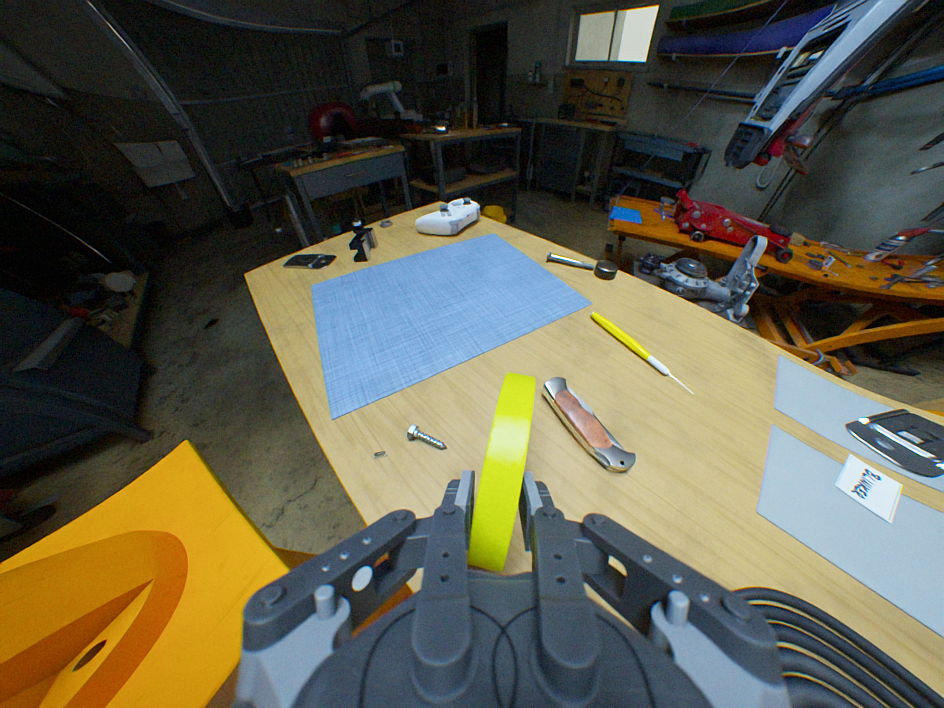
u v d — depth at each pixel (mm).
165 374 1287
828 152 1672
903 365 1309
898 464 206
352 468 227
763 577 155
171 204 2719
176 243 2649
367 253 488
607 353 326
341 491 930
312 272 468
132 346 1221
